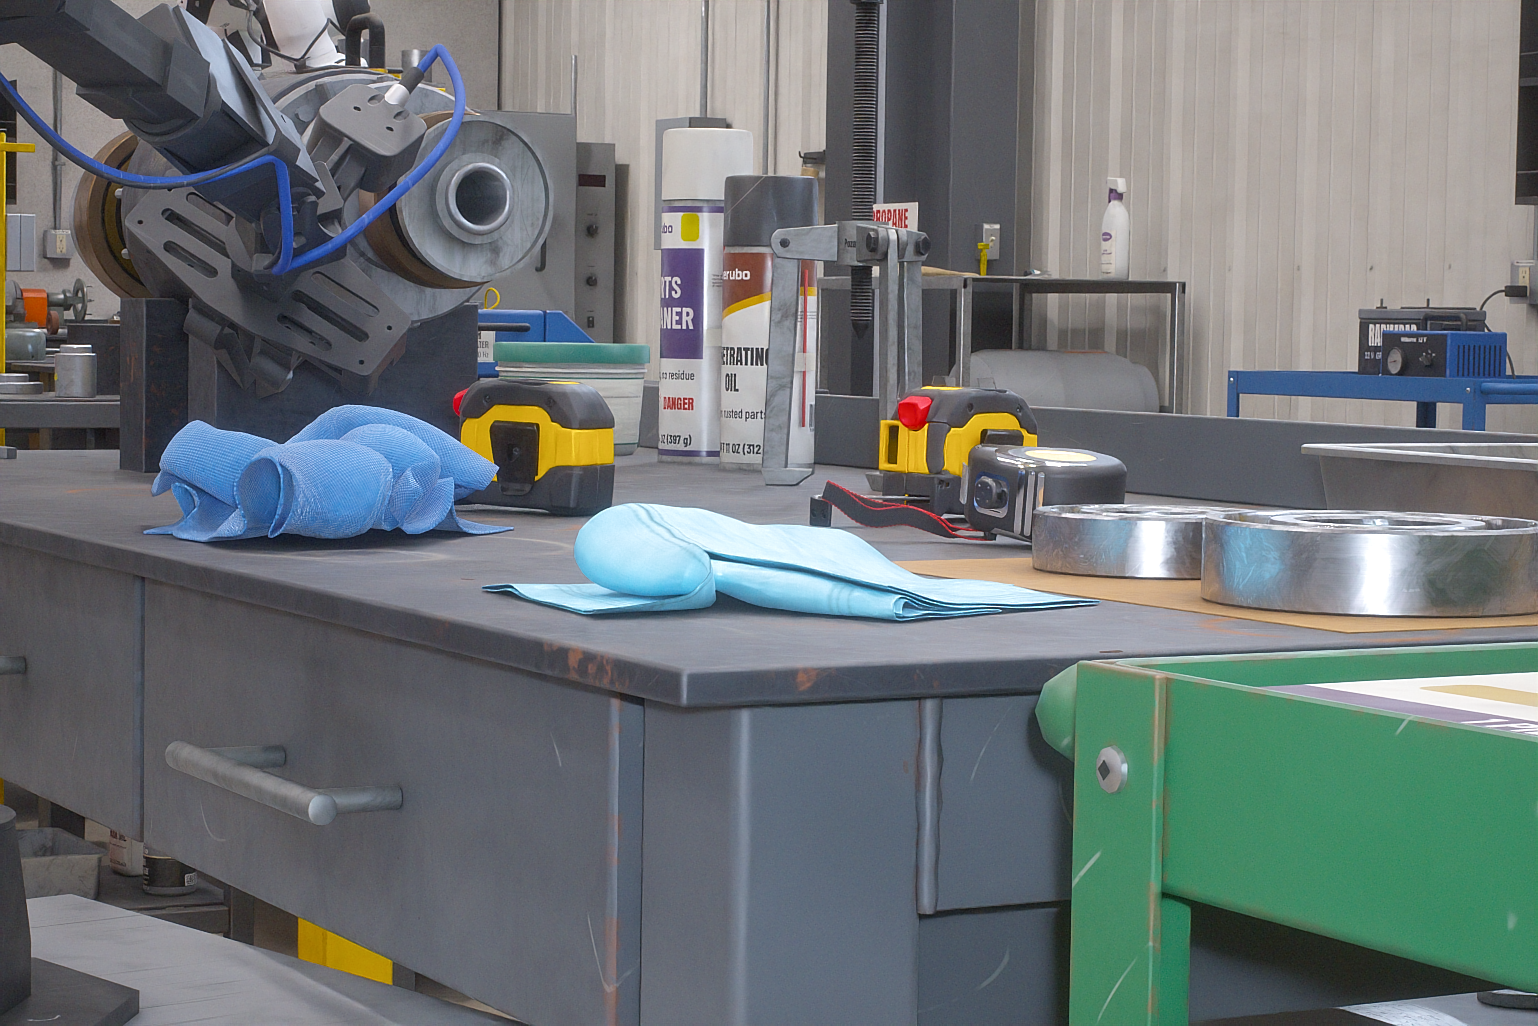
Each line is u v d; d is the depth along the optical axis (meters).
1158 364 9.424
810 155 11.136
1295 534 1.199
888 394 2.014
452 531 1.588
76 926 1.511
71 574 1.650
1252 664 0.847
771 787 1.048
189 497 1.537
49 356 6.787
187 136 1.492
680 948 1.078
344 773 1.328
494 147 1.859
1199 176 9.249
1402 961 1.271
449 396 2.055
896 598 1.143
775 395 2.078
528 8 13.169
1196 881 0.792
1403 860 0.725
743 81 11.596
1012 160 9.863
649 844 1.097
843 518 1.743
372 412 1.555
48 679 1.689
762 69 11.449
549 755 1.156
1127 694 0.809
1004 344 9.888
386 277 1.942
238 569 1.334
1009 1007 1.187
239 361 1.752
